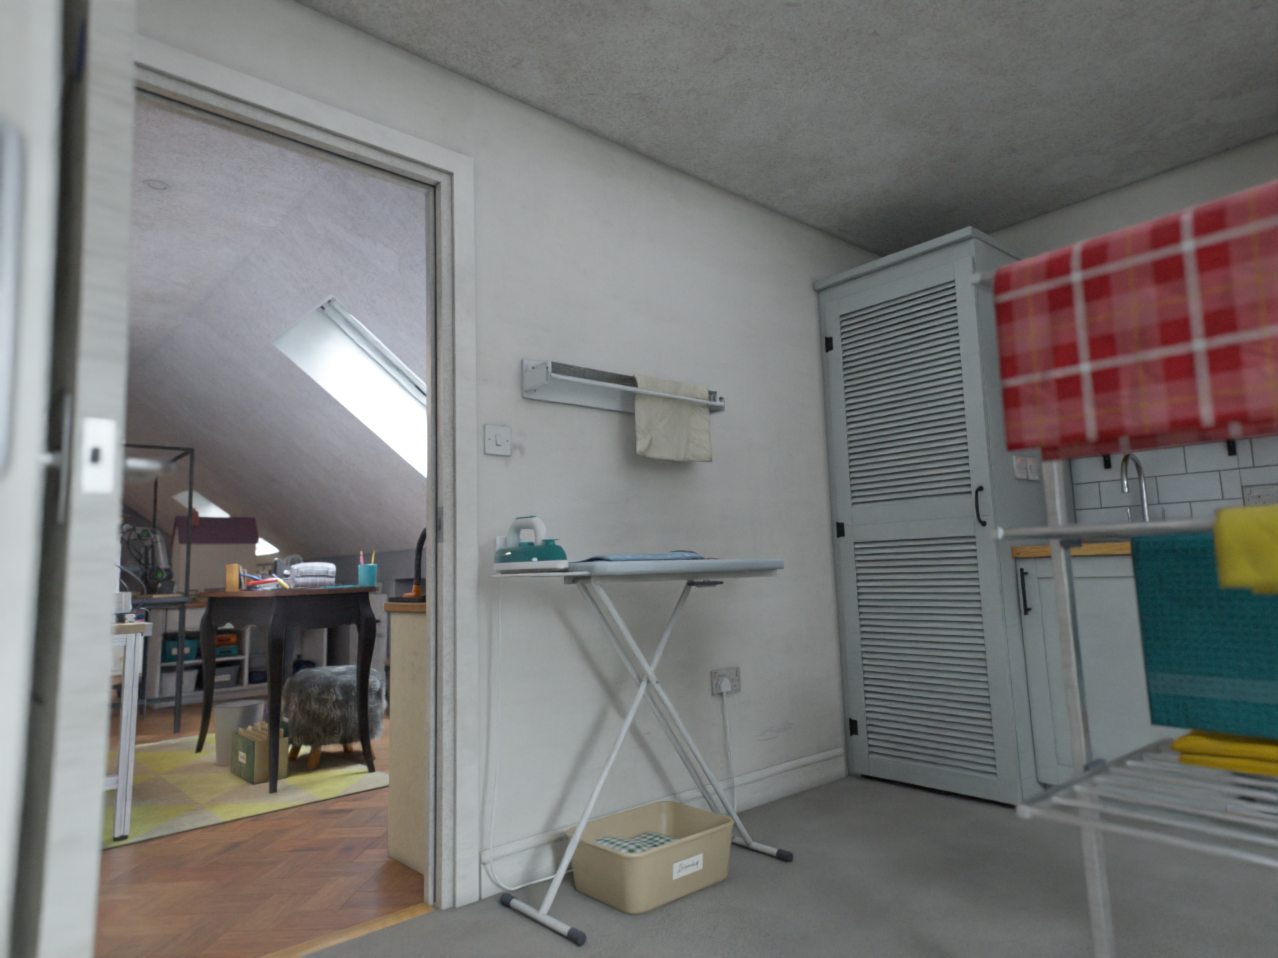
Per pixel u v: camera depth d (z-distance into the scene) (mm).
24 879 996
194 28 1942
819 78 2498
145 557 5061
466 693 2195
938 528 3034
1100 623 2742
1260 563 967
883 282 3299
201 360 4916
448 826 2136
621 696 2567
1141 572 1473
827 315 3468
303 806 3124
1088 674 2762
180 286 4056
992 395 2985
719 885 2195
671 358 2891
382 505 5518
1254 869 2251
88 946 858
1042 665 2866
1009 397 1198
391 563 6225
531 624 2373
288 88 2074
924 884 2169
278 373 4566
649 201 2905
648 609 2684
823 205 3362
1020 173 3160
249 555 6865
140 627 2883
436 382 2295
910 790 3056
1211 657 1391
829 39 2319
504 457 2375
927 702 3034
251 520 7012
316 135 2109
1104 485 3291
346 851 2585
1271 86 2667
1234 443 2978
